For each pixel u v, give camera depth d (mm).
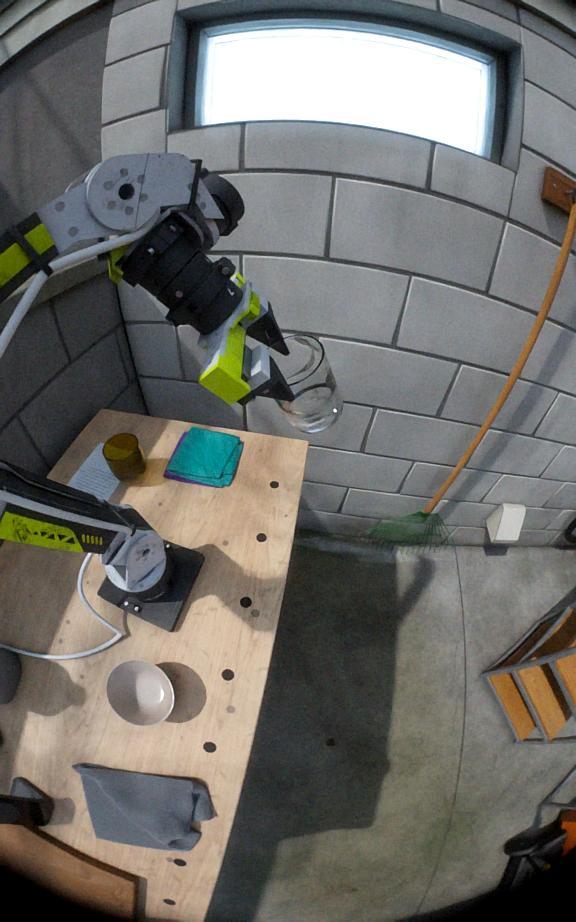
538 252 446
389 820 361
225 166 476
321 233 562
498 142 344
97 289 639
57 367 569
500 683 728
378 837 295
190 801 152
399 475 1042
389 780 523
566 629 699
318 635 1040
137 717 231
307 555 1325
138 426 684
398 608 1120
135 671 289
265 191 511
